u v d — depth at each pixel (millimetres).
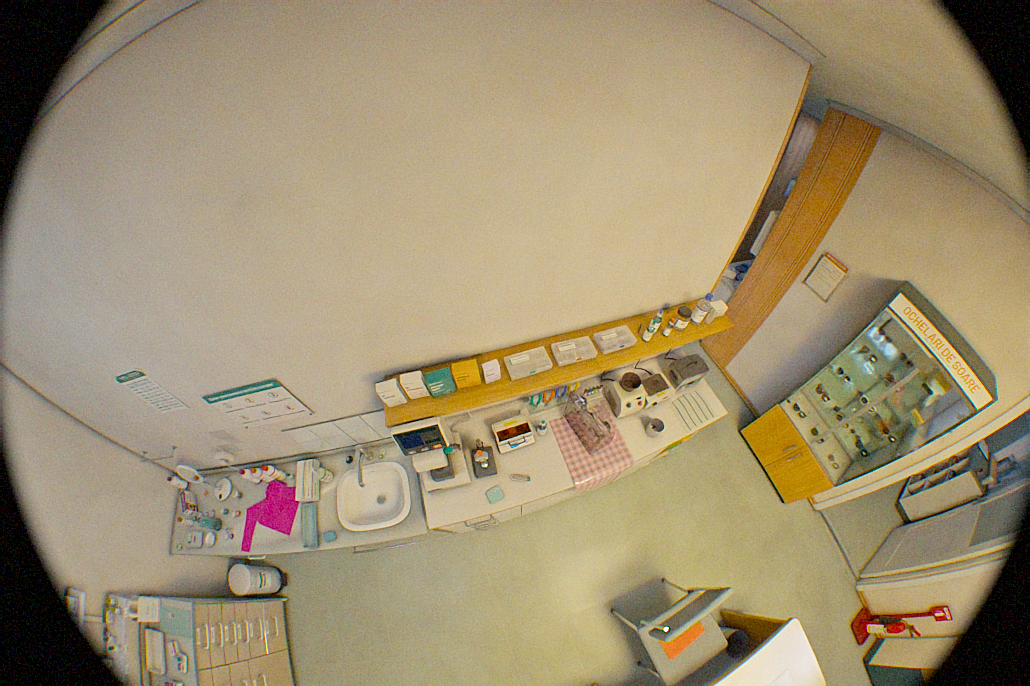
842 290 1357
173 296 496
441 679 1067
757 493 1831
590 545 1705
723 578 1435
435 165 581
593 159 682
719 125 671
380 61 381
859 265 1197
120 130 196
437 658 1163
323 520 1141
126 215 304
